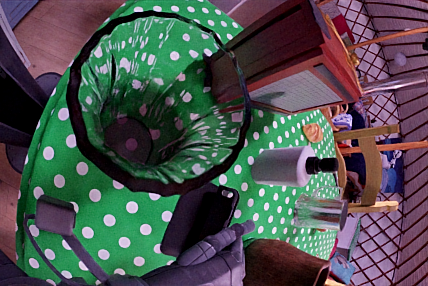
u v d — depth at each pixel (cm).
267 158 33.7
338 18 251.9
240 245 15.0
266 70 19.3
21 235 10.8
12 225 34.8
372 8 209.6
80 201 16.6
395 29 181.8
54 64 55.2
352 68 19.8
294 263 22.1
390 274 159.4
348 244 225.1
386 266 179.9
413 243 151.3
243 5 63.0
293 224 45.1
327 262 20.5
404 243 180.9
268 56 18.3
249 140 35.6
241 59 22.2
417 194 197.4
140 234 21.3
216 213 25.3
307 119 53.4
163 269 10.2
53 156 14.6
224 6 65.8
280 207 41.2
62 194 15.0
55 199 6.5
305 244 50.4
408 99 240.3
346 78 19.2
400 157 279.4
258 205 36.2
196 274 10.3
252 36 21.0
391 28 192.6
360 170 216.4
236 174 32.9
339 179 77.0
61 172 15.2
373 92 157.6
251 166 35.5
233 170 32.5
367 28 268.6
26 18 32.5
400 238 200.0
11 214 35.8
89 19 64.7
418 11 87.7
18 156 32.5
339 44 18.2
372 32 265.8
